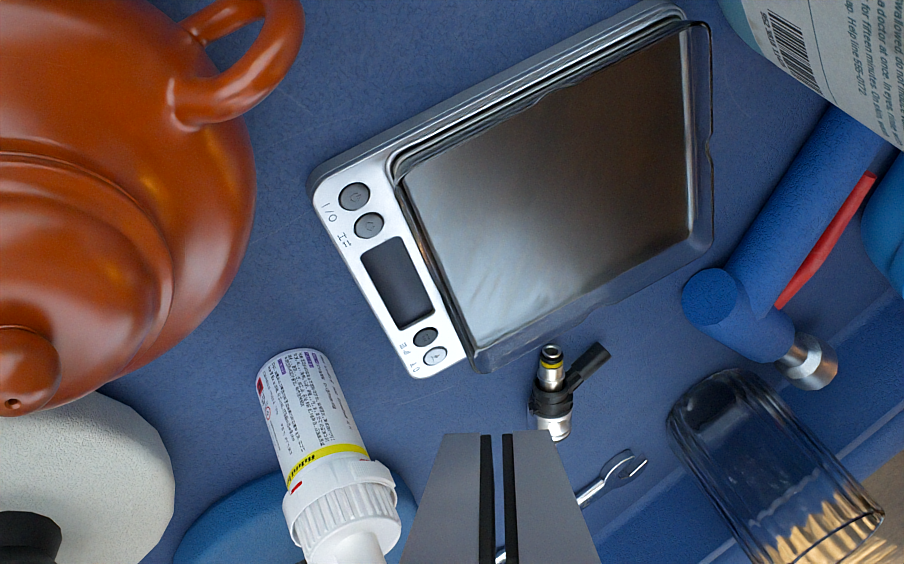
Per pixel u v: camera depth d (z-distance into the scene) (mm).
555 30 222
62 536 242
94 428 223
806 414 437
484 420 342
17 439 211
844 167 288
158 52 142
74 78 132
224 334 246
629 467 434
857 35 172
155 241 144
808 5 182
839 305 416
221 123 156
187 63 148
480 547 114
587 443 397
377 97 212
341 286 253
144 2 147
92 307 133
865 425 415
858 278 404
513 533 116
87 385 145
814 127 302
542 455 132
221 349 249
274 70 139
